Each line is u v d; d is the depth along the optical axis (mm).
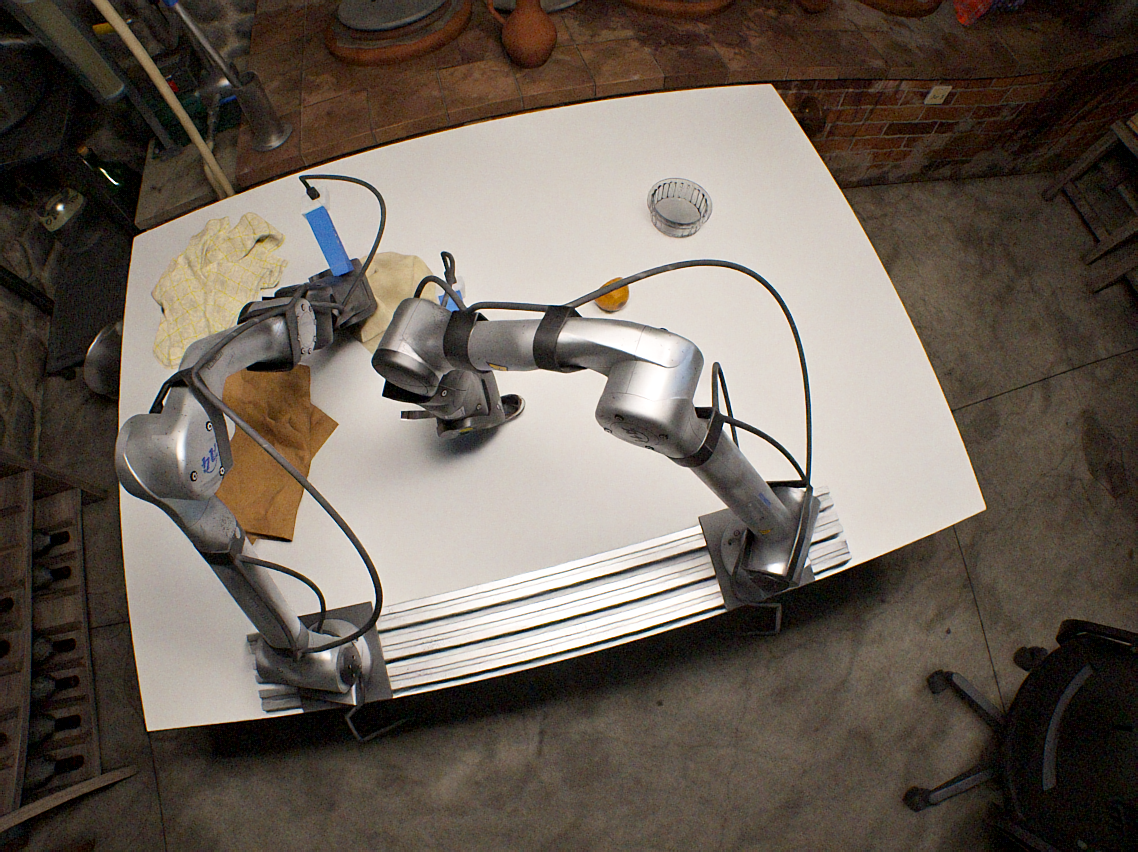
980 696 1318
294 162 1288
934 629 1506
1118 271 1752
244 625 795
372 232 1005
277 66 1391
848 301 961
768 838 1337
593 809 1378
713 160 1056
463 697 1474
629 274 973
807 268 981
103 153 1838
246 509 829
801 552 664
